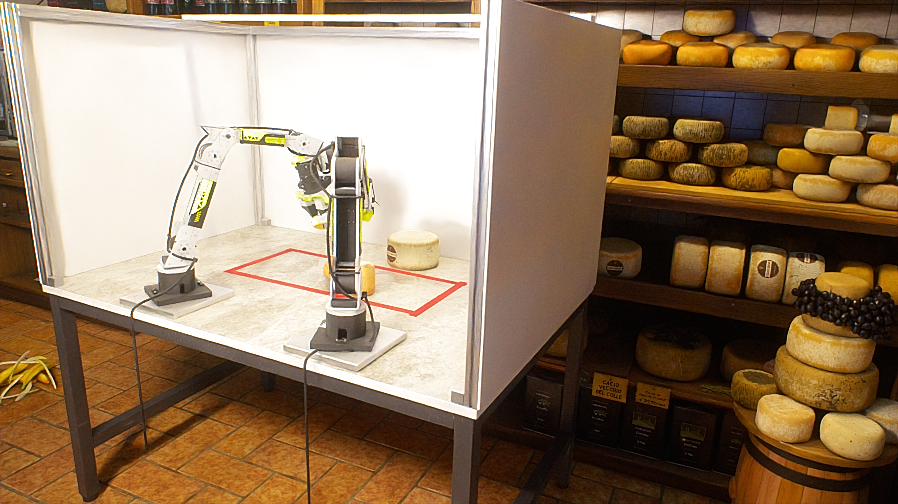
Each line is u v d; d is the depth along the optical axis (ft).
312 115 7.740
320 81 7.570
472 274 3.887
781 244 6.917
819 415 5.799
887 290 5.885
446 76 6.823
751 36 6.792
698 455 7.222
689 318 8.176
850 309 5.179
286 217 8.313
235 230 8.141
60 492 6.821
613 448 7.596
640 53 6.746
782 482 5.568
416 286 6.343
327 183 6.242
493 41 3.482
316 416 8.454
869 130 6.889
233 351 5.083
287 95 7.839
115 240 6.659
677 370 7.008
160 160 6.996
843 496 5.414
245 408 8.584
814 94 6.134
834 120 6.114
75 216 6.229
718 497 7.068
